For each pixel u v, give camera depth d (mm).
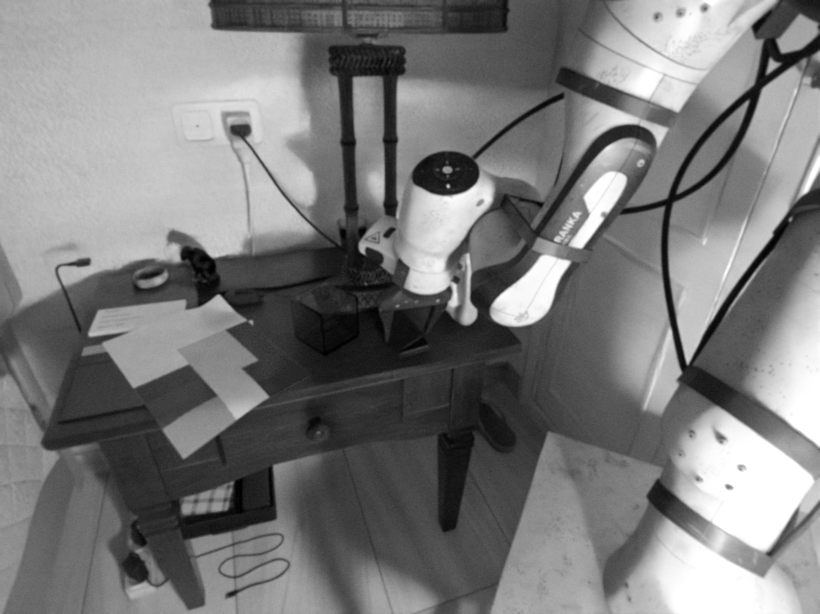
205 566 1080
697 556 470
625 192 430
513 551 638
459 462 1031
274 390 731
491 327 885
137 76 889
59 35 822
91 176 945
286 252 1160
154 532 847
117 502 1208
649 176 921
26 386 1036
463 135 1160
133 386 725
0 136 864
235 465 831
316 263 1077
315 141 1054
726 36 357
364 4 625
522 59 1114
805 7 260
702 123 797
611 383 1122
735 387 341
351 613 1005
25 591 873
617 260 1040
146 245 1045
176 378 743
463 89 1104
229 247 1108
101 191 964
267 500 1167
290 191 1091
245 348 810
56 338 1078
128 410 689
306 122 1029
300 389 736
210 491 1151
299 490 1255
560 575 612
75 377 739
